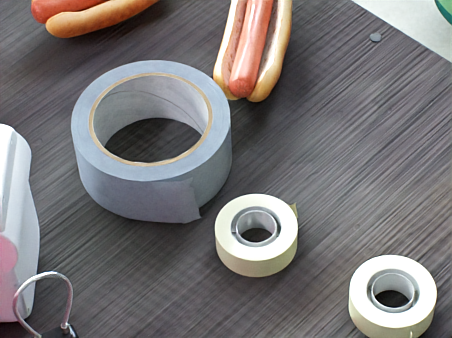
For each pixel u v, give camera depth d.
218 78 0.913
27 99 0.952
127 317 0.826
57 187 0.897
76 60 0.976
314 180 0.893
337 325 0.817
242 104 0.941
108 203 0.874
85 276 0.848
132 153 0.915
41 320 0.827
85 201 0.888
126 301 0.834
